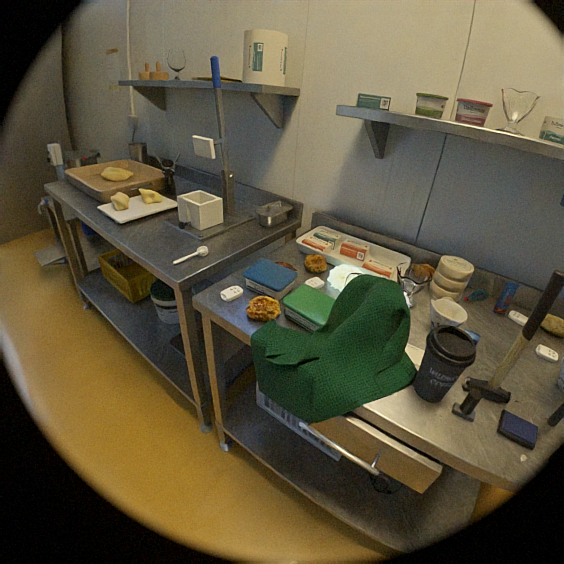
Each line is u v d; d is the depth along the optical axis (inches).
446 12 30.82
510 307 34.94
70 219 66.96
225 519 36.53
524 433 19.16
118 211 44.53
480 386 22.67
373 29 36.14
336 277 35.23
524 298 34.52
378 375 24.09
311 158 48.47
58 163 61.05
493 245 37.22
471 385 23.05
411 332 29.65
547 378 24.76
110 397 51.19
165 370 49.62
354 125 42.44
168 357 52.23
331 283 35.07
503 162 33.36
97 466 39.15
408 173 40.48
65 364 55.41
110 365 57.62
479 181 35.68
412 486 20.95
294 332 27.79
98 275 71.06
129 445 43.94
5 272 77.86
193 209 41.78
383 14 34.75
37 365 53.24
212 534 34.12
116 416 48.08
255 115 51.88
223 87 41.68
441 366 20.15
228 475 42.57
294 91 43.97
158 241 39.47
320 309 28.34
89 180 57.26
